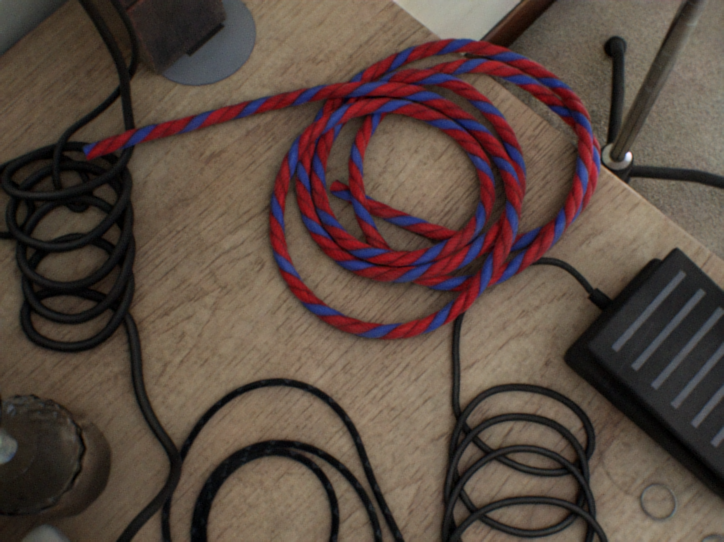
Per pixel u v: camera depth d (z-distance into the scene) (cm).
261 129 58.5
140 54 58.8
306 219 55.5
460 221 56.1
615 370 48.2
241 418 52.7
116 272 55.8
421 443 51.9
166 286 55.4
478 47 59.3
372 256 53.8
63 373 53.9
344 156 57.7
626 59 144.1
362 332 53.2
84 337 54.5
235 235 56.3
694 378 48.5
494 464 51.3
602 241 55.3
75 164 57.0
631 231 55.5
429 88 59.1
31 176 56.8
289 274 54.4
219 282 55.3
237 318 54.6
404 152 57.7
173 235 56.4
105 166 58.1
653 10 146.8
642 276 52.5
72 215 57.1
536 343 53.5
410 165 57.4
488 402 52.5
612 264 54.8
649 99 110.8
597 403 52.2
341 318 53.4
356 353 53.6
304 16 61.1
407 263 53.5
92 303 55.2
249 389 52.8
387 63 58.7
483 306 54.3
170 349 54.1
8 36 63.2
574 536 50.0
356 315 54.4
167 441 51.6
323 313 53.6
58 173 56.7
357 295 54.8
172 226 56.6
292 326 54.3
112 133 58.8
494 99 58.6
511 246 54.6
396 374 53.2
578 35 145.8
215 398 53.1
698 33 145.2
